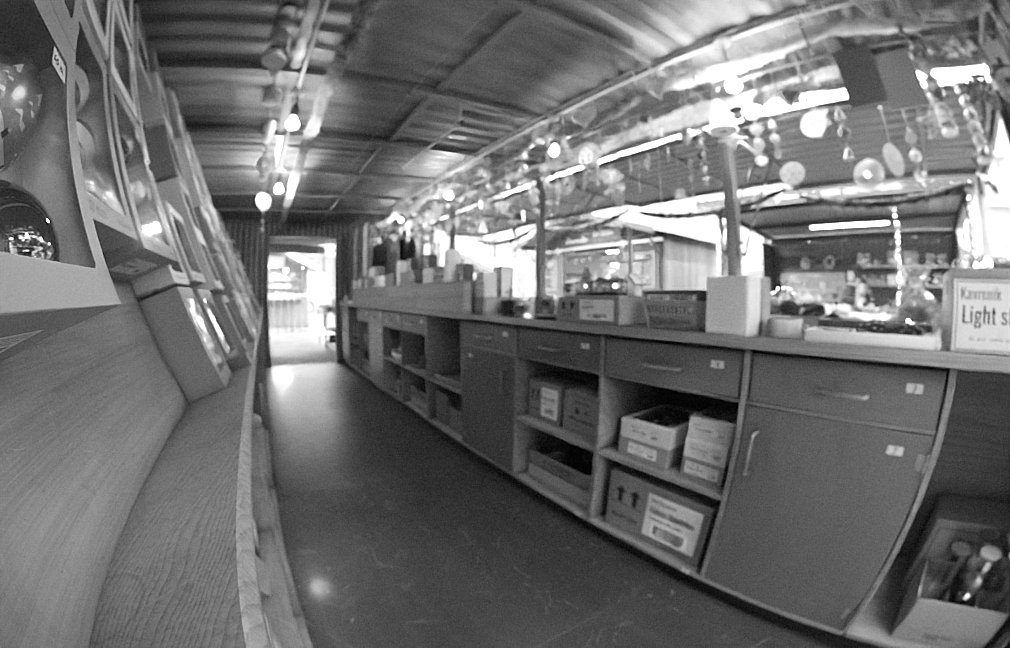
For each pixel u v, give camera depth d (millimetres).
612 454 1285
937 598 346
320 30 1143
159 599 123
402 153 2724
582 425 1475
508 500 1673
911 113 1051
